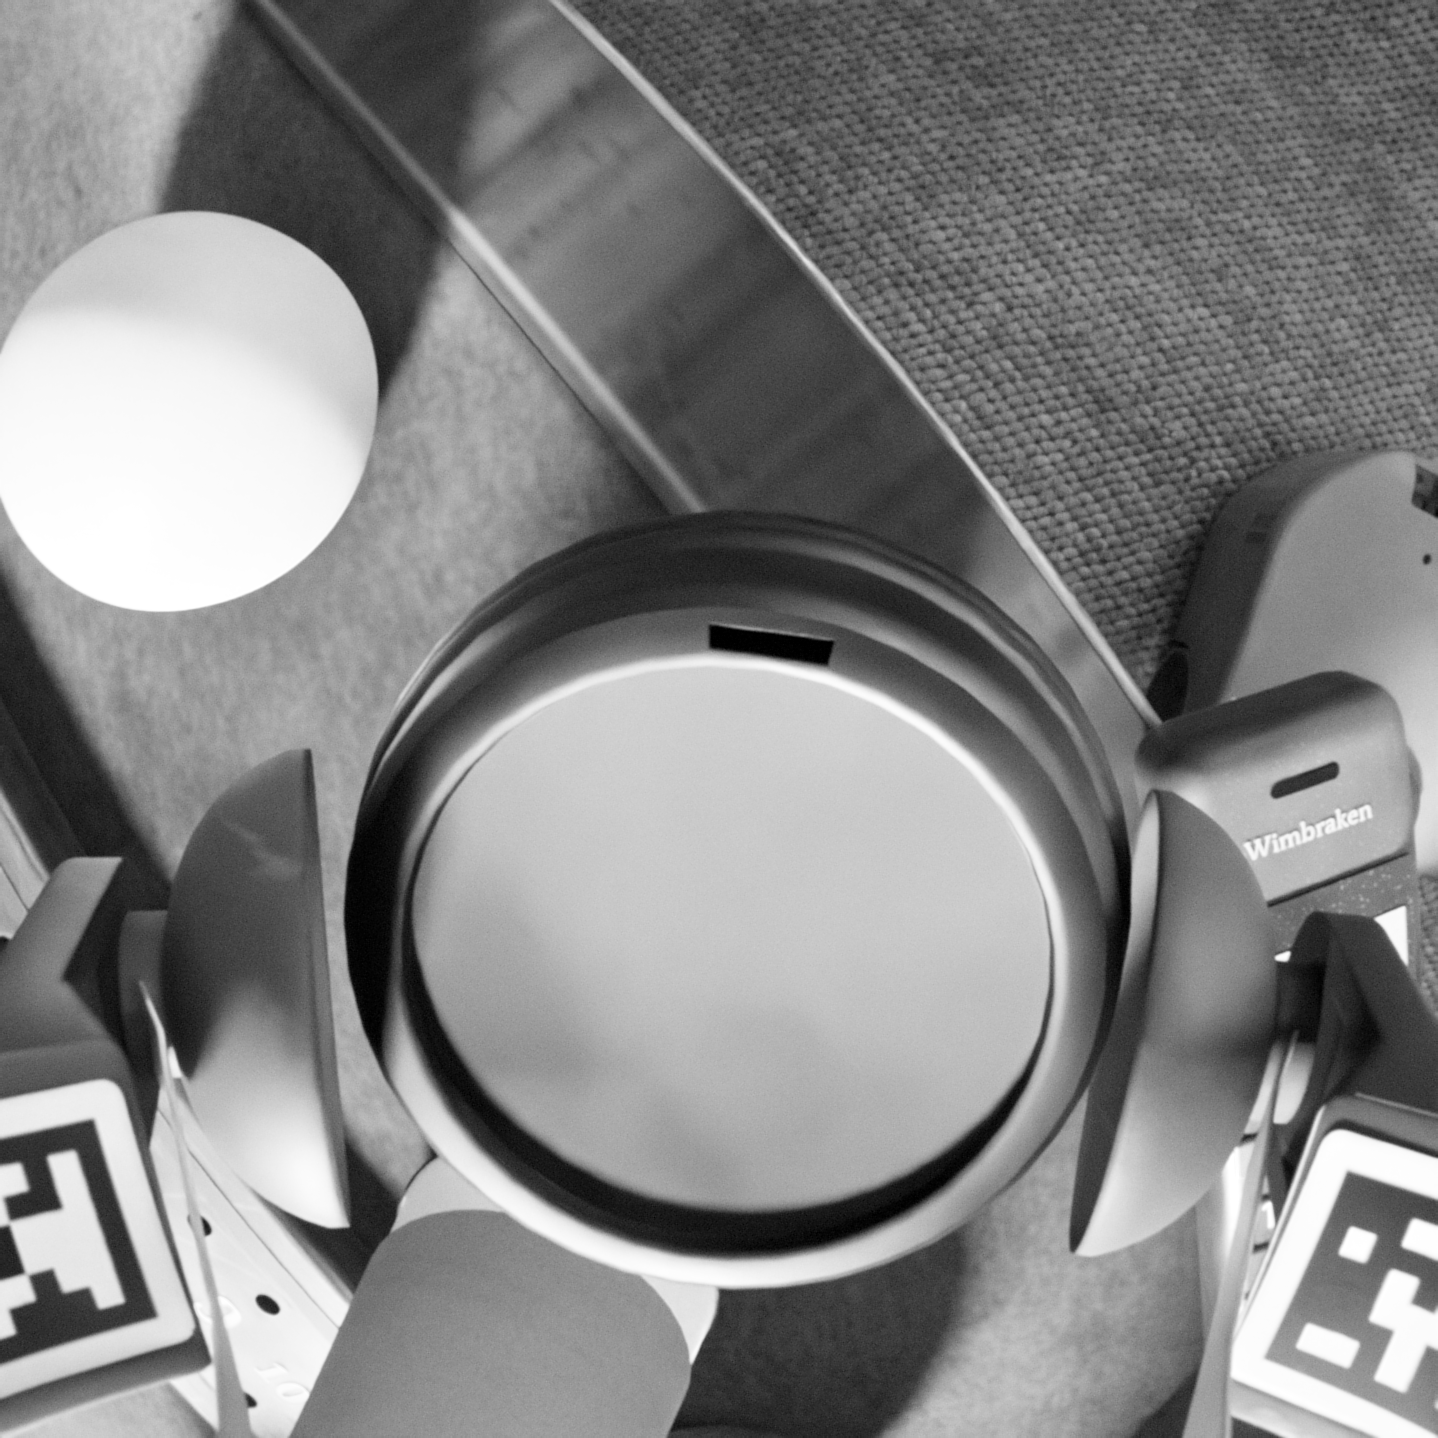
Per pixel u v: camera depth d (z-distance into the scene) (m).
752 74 0.811
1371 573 0.684
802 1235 0.080
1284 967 0.078
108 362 0.120
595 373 0.171
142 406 0.122
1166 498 0.844
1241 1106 0.068
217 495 0.133
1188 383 0.823
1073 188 0.802
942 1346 0.201
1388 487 0.670
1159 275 0.808
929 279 0.832
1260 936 0.071
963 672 0.067
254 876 0.068
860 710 0.069
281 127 0.167
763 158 0.825
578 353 0.171
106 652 0.190
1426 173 0.751
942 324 0.838
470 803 0.074
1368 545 0.681
